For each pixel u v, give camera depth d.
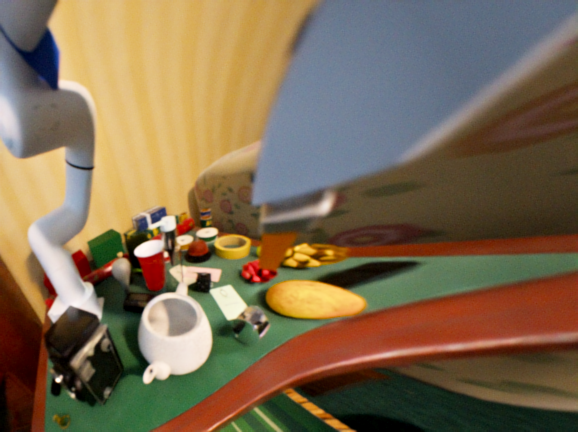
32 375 0.614
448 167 0.251
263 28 0.538
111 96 0.536
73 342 0.190
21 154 0.176
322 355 0.155
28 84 0.133
